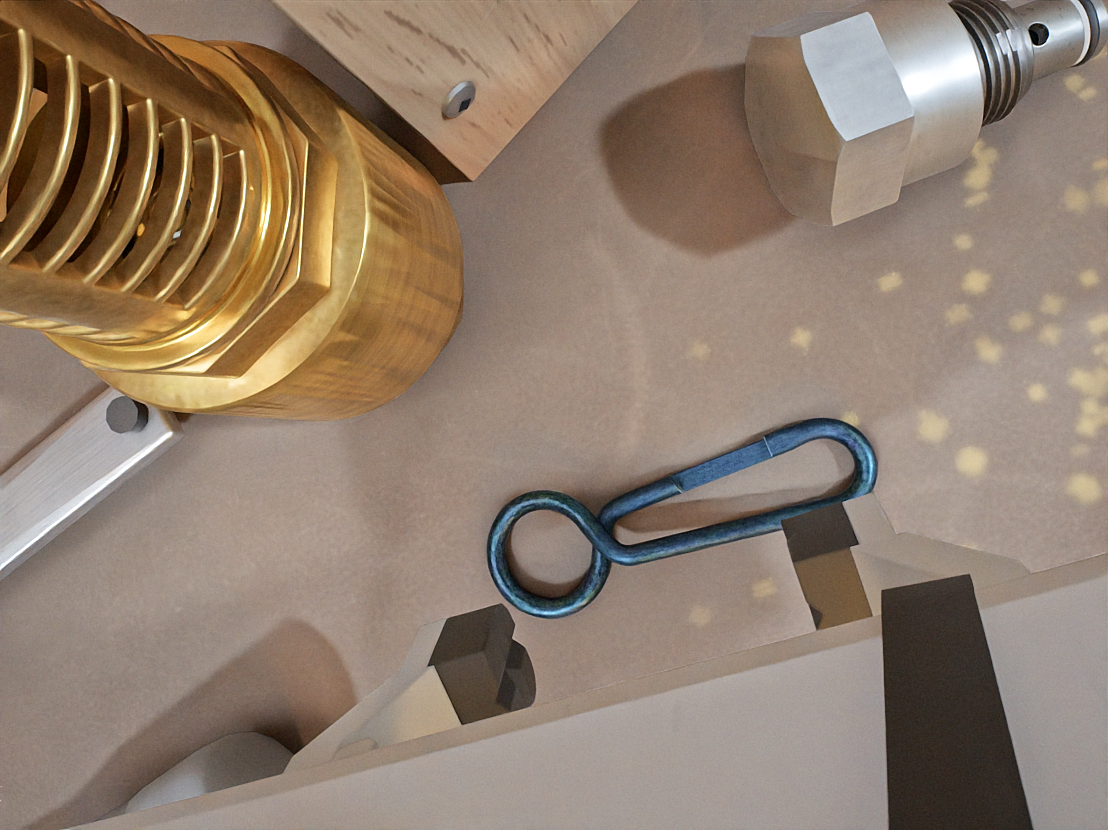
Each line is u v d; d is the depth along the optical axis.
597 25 0.190
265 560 0.210
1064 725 0.076
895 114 0.149
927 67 0.151
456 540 0.200
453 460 0.201
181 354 0.135
